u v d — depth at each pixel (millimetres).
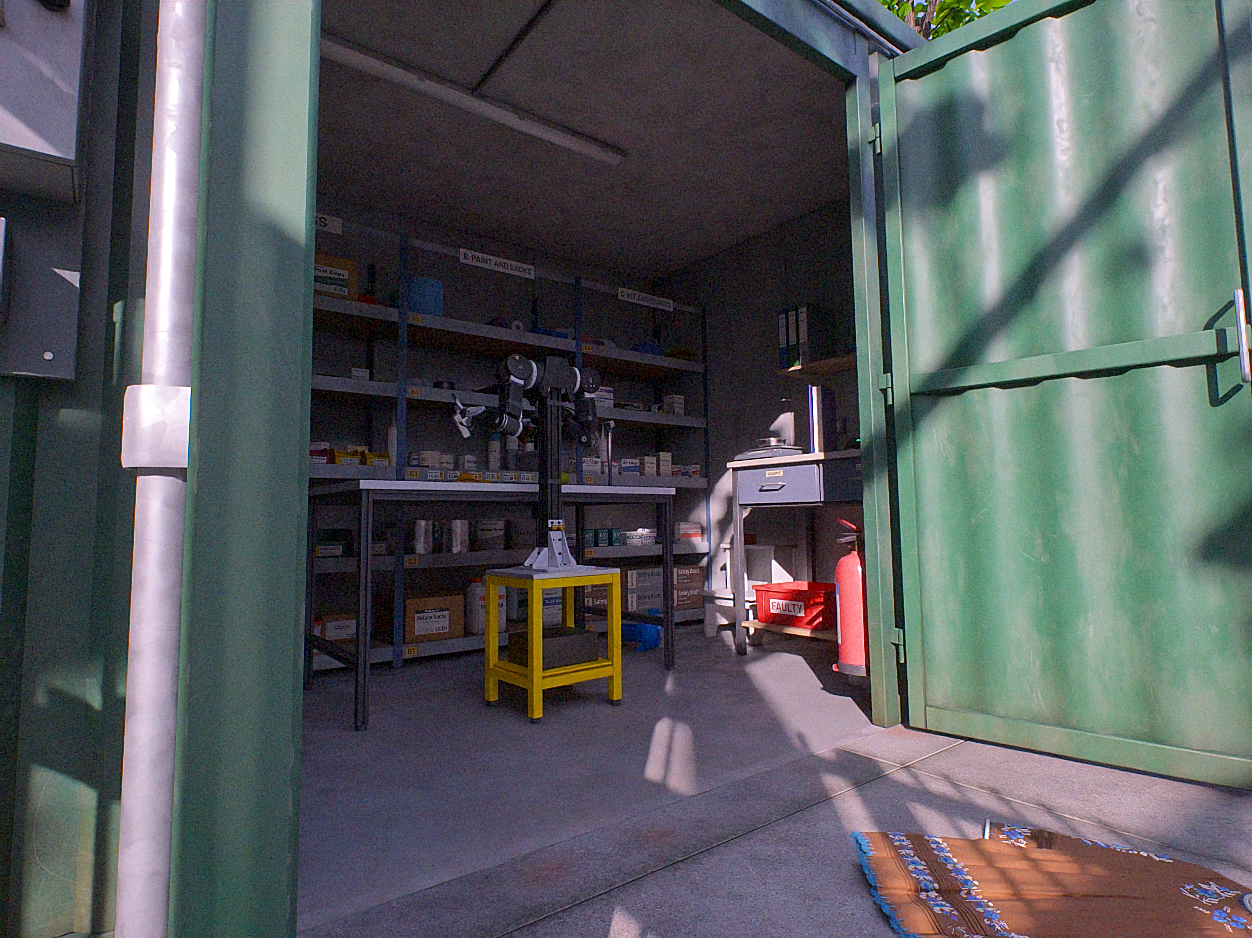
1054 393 1849
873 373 2184
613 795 1602
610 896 1177
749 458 3256
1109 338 1783
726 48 2428
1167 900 1125
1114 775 1692
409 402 3500
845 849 1332
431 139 2980
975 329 1993
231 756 255
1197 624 1633
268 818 259
